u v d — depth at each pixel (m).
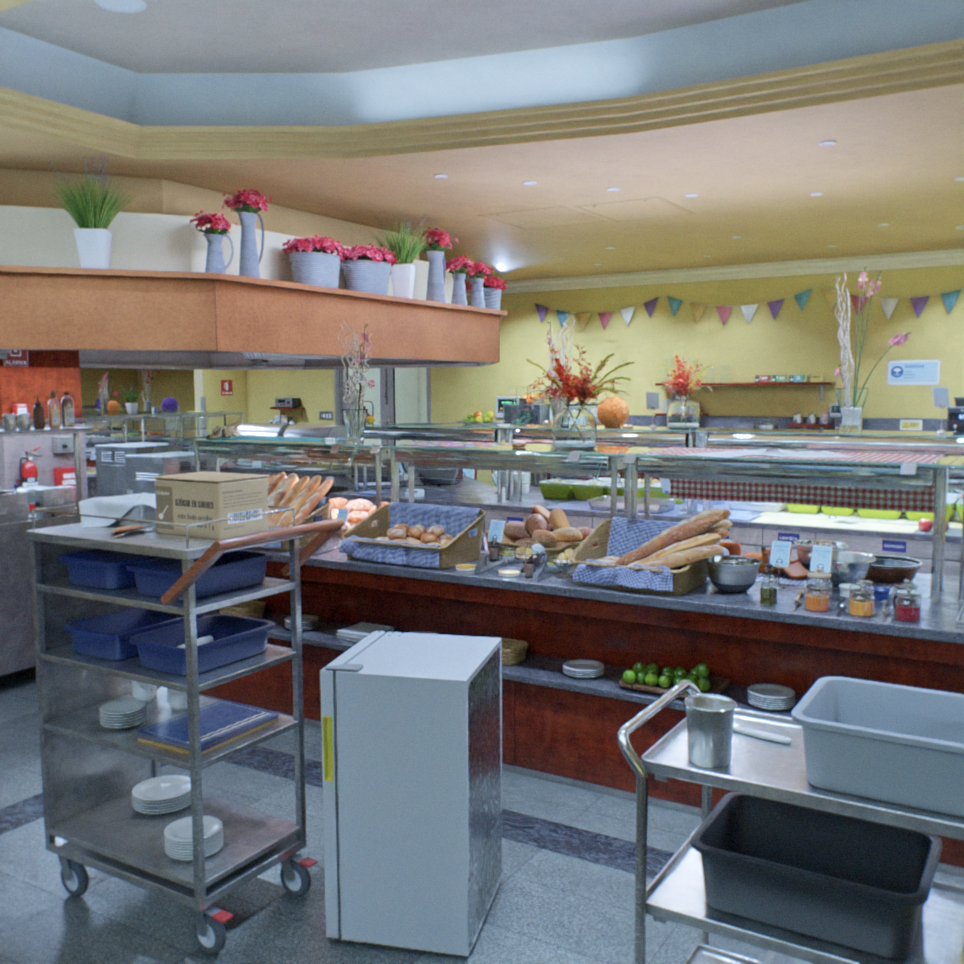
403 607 4.837
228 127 4.894
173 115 5.132
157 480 3.017
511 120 4.662
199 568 2.658
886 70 3.900
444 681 2.769
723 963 2.441
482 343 7.416
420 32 4.349
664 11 4.120
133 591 2.996
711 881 2.086
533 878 3.323
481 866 2.983
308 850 3.532
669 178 5.565
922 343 8.768
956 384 8.653
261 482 3.036
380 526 4.905
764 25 4.218
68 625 3.133
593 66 4.649
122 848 3.061
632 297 10.177
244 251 5.339
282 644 4.889
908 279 8.780
